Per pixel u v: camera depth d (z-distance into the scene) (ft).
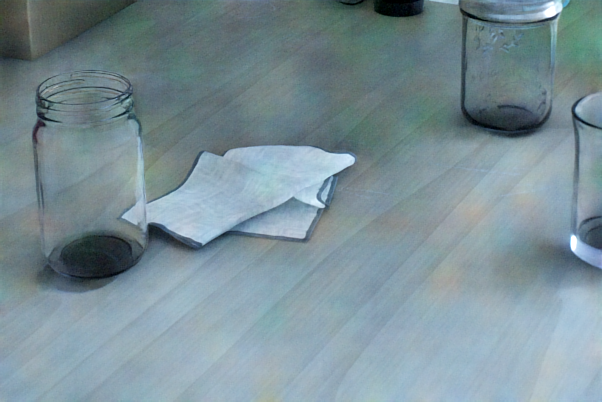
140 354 2.864
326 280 3.136
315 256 3.245
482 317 2.966
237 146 3.865
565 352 2.828
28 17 4.518
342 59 4.512
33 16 4.537
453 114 4.044
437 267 3.179
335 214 3.450
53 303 3.071
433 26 4.803
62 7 4.692
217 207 3.465
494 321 2.950
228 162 3.584
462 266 3.181
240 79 4.363
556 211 3.433
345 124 3.995
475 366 2.788
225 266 3.211
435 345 2.866
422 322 2.953
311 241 3.317
